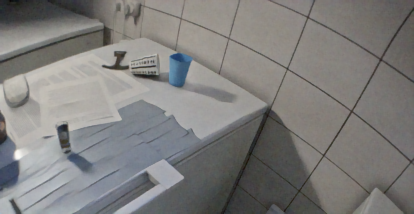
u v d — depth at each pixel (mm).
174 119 734
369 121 694
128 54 949
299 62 752
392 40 515
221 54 934
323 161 891
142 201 549
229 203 1381
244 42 840
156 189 574
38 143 597
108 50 953
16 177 525
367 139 729
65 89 747
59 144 605
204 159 803
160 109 751
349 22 564
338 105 743
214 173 947
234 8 777
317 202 1000
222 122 768
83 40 1186
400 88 566
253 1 716
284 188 1083
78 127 649
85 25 1154
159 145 661
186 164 736
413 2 452
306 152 923
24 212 473
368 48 571
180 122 733
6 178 517
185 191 859
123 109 724
